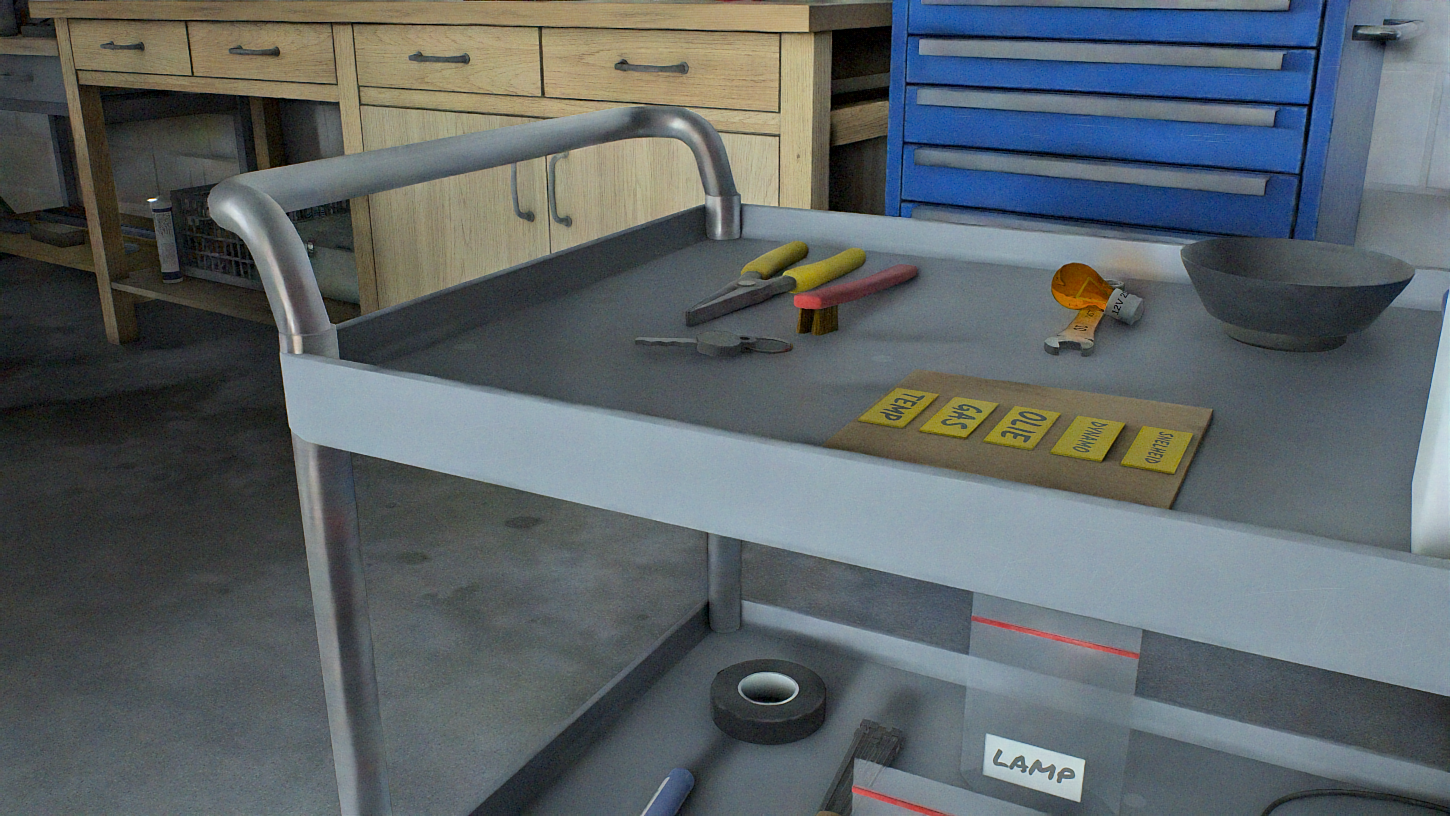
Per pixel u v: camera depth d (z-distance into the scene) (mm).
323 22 2547
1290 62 1687
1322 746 786
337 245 3036
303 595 1998
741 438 435
